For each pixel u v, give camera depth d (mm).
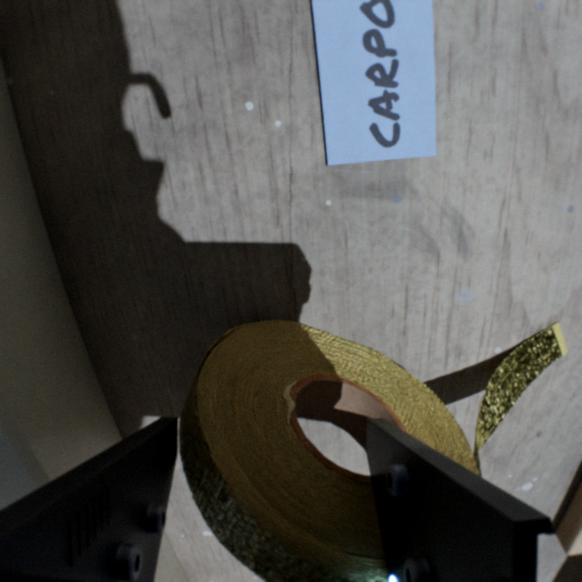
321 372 137
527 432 186
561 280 149
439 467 61
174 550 237
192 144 130
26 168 130
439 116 124
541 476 202
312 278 150
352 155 129
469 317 157
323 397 138
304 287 152
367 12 110
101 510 55
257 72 120
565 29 110
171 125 127
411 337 161
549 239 142
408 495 72
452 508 53
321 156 131
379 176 133
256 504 85
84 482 51
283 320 155
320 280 151
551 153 128
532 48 113
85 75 120
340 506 93
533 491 208
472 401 176
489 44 114
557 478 203
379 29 112
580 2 106
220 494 89
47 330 131
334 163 130
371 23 111
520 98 120
